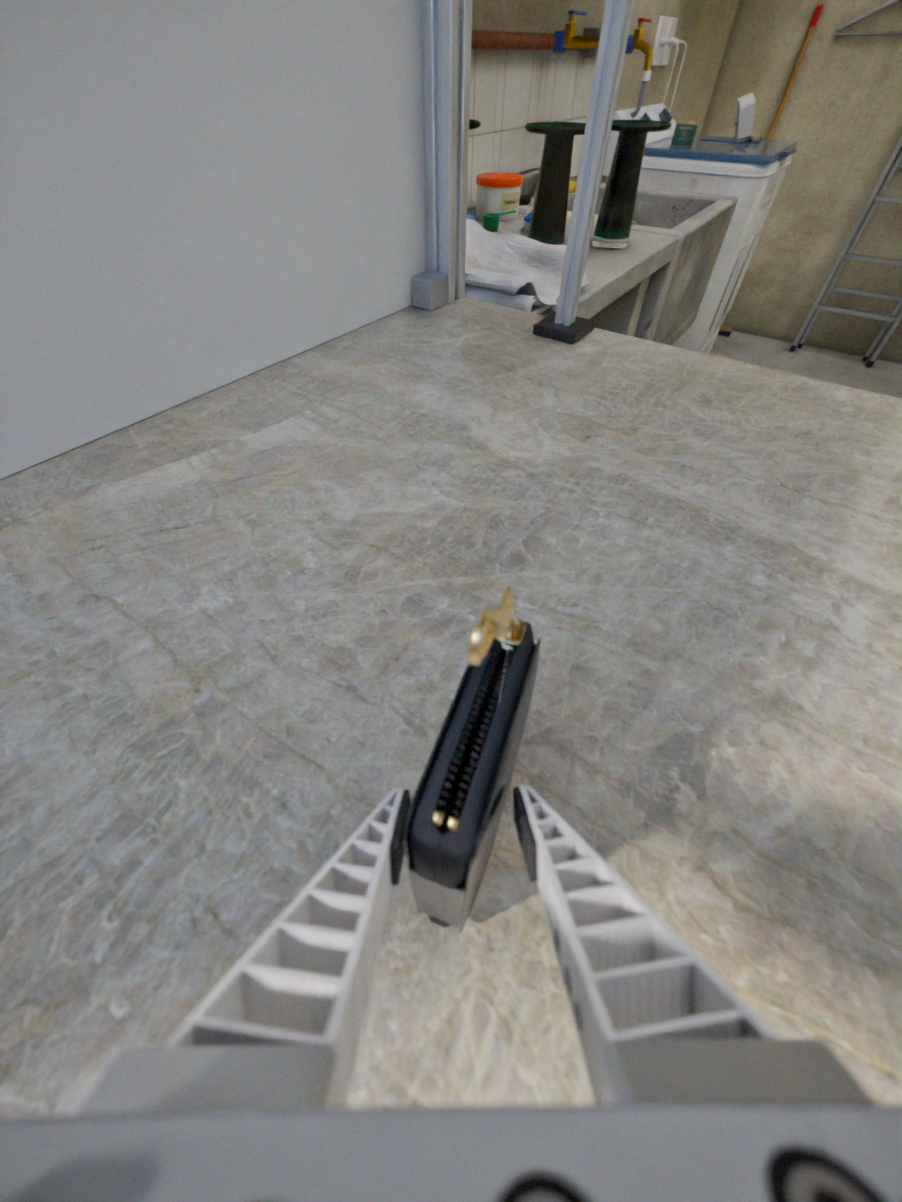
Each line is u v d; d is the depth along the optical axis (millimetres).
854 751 251
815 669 285
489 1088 168
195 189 424
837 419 483
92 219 379
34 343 383
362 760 245
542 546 355
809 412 493
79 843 219
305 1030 74
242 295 496
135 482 403
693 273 1481
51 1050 174
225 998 72
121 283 411
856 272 2673
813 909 204
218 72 403
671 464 428
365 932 84
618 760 247
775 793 236
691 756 248
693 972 75
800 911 204
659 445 449
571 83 1536
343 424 471
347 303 605
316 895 95
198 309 468
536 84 1405
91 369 420
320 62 462
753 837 223
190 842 219
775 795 236
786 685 277
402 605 315
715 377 546
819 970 191
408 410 490
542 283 914
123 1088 56
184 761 244
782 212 2689
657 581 332
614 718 262
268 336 539
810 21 2273
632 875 212
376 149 547
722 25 2304
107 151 369
